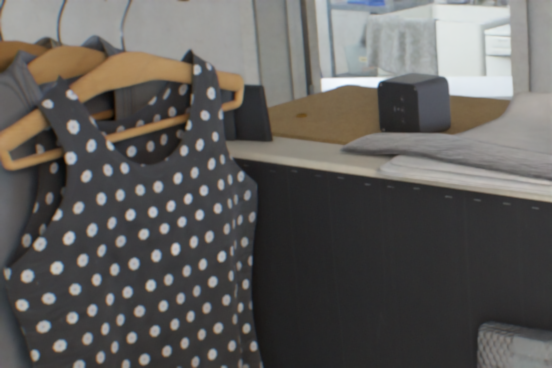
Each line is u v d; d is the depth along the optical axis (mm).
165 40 4537
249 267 2001
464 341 1969
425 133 2115
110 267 1743
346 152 2092
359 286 2059
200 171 1847
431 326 1998
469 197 1904
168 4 4491
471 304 1945
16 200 1748
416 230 1971
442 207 1934
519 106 2266
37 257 1667
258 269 2172
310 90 4524
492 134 2147
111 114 1909
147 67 1790
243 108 2186
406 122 2176
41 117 1662
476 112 2348
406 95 2162
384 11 7356
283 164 2089
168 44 4534
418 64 7041
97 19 4698
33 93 1771
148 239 1783
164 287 1813
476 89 5293
